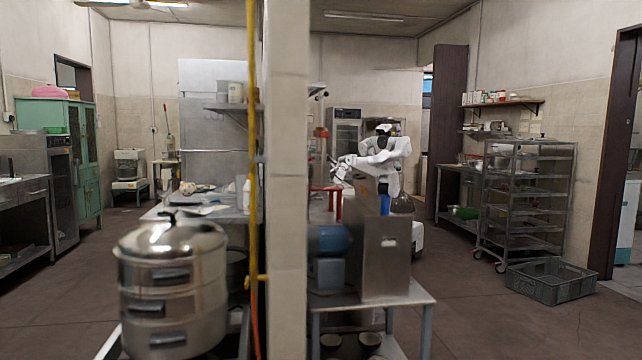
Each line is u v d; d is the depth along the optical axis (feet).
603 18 10.052
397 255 4.918
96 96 17.844
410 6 16.635
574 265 10.256
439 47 16.180
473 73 16.198
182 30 20.118
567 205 10.926
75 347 7.037
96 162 14.437
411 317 8.363
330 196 7.244
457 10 17.085
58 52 14.545
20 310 8.386
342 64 21.858
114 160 19.974
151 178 20.953
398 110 22.839
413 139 23.285
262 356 6.855
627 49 9.656
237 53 20.772
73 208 12.363
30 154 10.740
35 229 11.059
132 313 4.148
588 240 10.548
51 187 11.033
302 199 3.726
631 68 9.760
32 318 8.052
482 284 10.215
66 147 12.048
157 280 4.074
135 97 20.197
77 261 11.418
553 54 11.775
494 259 12.208
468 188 16.227
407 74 22.620
